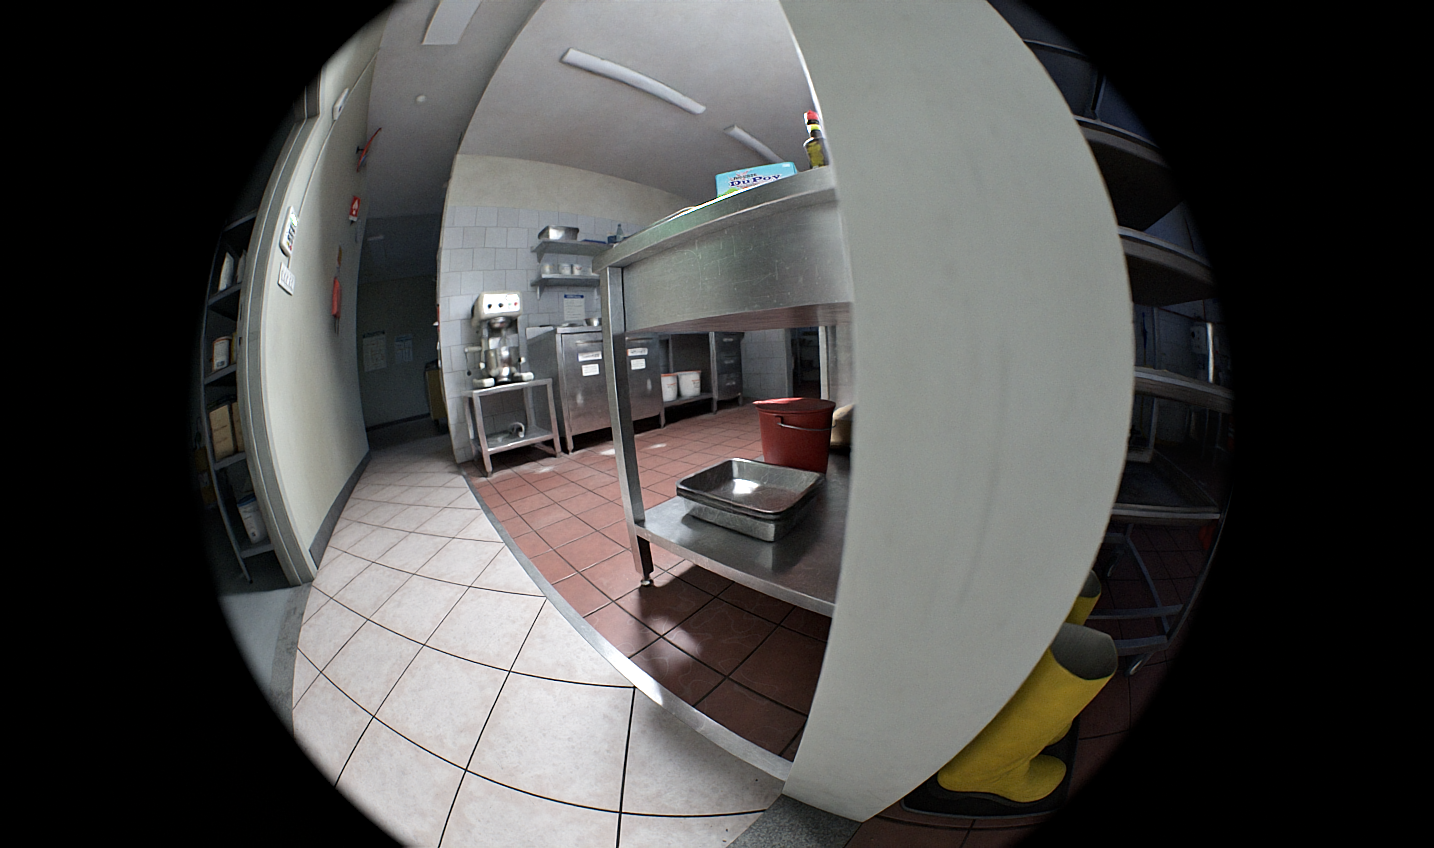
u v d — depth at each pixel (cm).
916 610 14.7
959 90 7.0
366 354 418.8
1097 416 7.4
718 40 108.9
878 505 15.7
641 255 66.6
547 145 203.3
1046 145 5.3
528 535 117.6
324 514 84.5
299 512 56.8
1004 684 10.2
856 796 18.5
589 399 236.5
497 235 217.1
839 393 176.3
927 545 14.1
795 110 187.5
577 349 224.9
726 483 100.1
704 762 35.8
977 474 12.0
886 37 7.6
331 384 129.1
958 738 11.7
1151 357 92.0
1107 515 6.9
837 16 8.3
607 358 77.3
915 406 13.7
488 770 24.9
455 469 202.3
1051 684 11.2
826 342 167.8
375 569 74.7
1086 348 7.4
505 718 39.0
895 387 14.2
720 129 221.3
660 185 328.5
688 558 72.3
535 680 51.5
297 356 70.2
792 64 129.7
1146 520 16.7
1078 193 5.2
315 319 92.4
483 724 35.5
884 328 14.0
